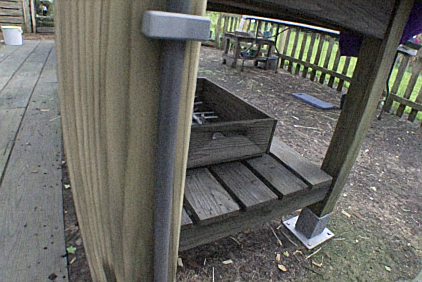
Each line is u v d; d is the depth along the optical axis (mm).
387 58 555
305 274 680
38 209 733
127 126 160
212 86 955
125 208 189
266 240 789
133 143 168
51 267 571
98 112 147
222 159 656
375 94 597
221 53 4651
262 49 4207
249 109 778
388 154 1573
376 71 561
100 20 124
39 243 625
